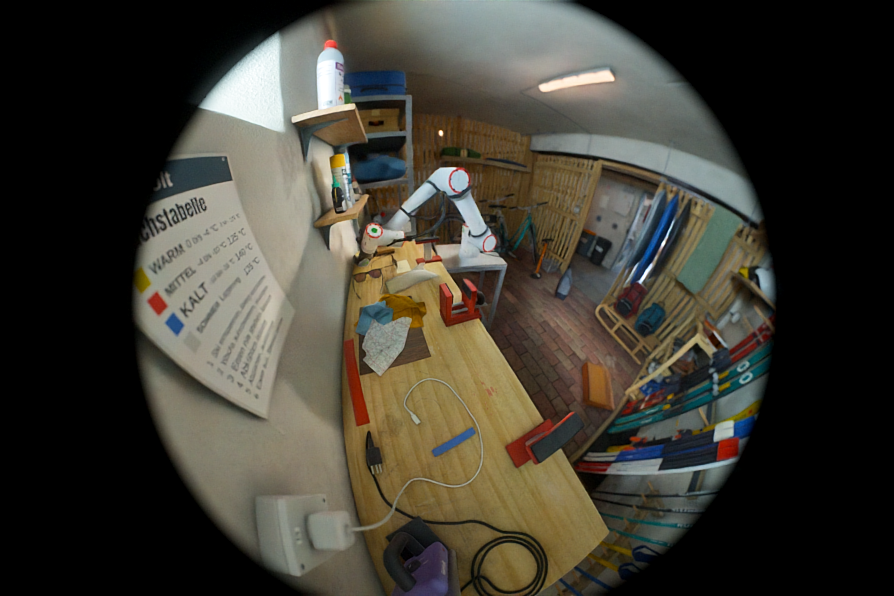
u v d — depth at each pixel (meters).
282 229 0.250
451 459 0.300
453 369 0.475
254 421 0.106
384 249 0.968
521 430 0.347
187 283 0.050
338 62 0.142
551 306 2.042
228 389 0.083
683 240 0.836
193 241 0.053
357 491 0.220
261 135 0.120
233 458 0.054
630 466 0.402
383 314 0.585
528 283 2.402
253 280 0.157
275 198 0.217
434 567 0.085
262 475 0.076
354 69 0.457
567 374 1.341
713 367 0.309
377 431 0.332
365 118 0.623
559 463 0.274
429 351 0.514
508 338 1.653
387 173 0.921
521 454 0.295
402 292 0.723
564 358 1.470
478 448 0.319
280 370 0.195
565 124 1.253
